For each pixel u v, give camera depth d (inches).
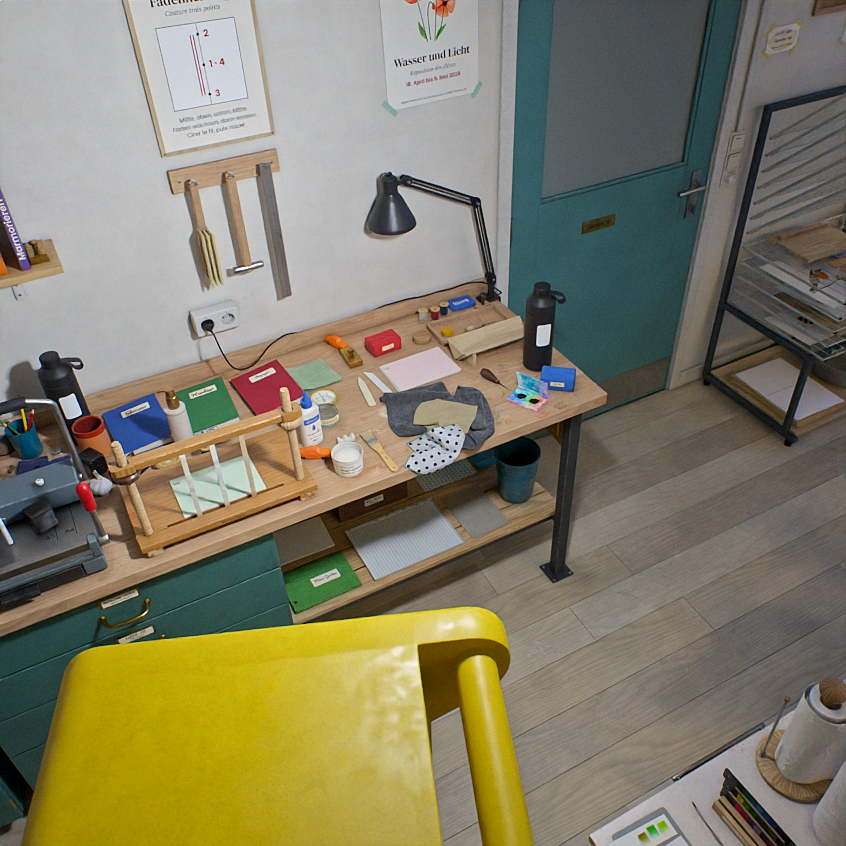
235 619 88.86
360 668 48.35
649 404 147.72
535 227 113.62
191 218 89.07
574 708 101.88
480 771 45.05
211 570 82.86
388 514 111.35
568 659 107.30
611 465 135.61
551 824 91.09
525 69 98.63
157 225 87.71
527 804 92.84
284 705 46.50
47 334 88.72
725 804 62.66
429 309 110.86
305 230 96.56
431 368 100.04
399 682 47.63
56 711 47.24
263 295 98.83
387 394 95.16
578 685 104.34
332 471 86.64
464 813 92.21
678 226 127.56
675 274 133.79
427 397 94.44
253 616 90.16
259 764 43.81
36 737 84.45
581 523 125.77
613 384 142.55
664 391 150.54
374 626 50.64
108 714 46.08
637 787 94.09
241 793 42.61
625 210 120.08
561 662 106.98
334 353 103.34
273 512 82.20
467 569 119.25
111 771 43.53
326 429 91.95
